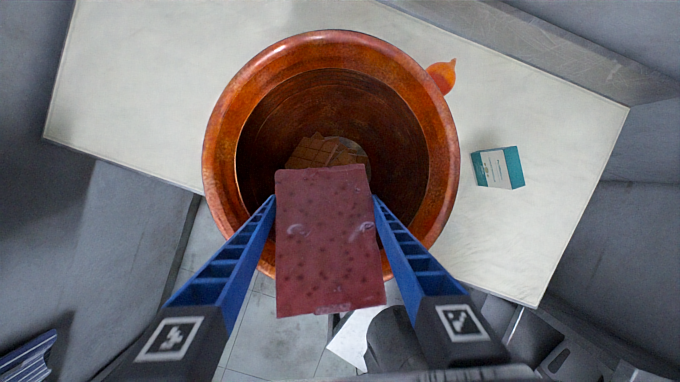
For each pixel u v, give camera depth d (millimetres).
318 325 1551
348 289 147
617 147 891
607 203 1230
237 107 226
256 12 550
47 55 539
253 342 1547
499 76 588
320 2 554
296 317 1539
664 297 932
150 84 559
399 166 474
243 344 1545
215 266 100
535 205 629
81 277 824
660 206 1033
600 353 735
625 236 1113
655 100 560
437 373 66
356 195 165
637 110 657
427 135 251
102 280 919
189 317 74
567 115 606
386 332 733
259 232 127
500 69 587
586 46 491
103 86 555
